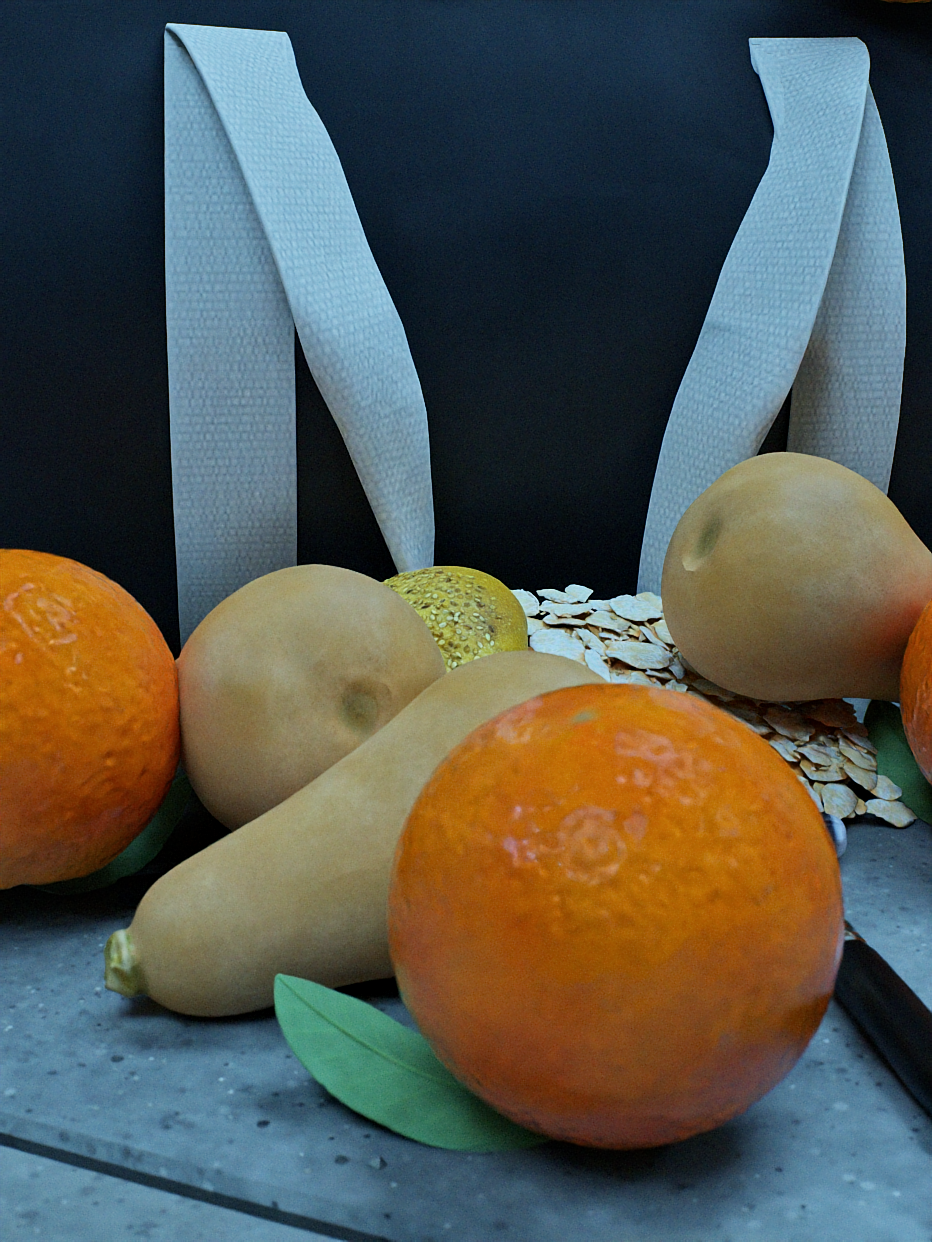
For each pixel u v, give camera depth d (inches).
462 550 19.97
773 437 19.91
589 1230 10.17
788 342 18.35
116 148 18.21
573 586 18.83
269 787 13.97
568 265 18.95
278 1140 11.13
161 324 18.34
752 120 19.49
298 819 12.68
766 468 16.66
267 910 12.32
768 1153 11.01
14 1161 10.83
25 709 13.04
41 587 13.62
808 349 19.58
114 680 13.51
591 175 19.06
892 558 16.06
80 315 18.09
